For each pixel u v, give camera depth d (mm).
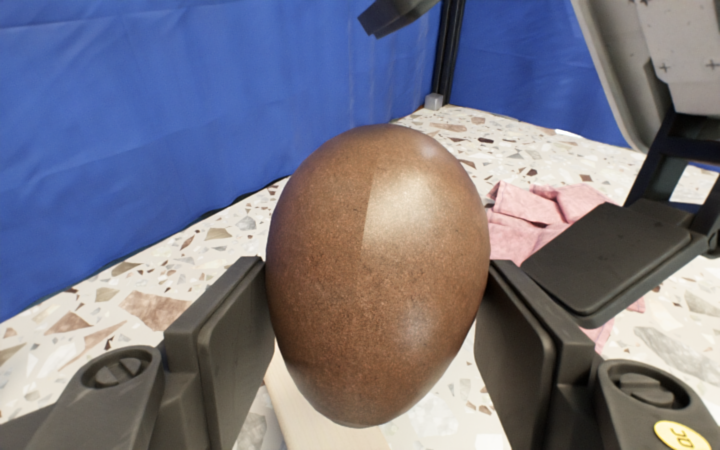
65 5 378
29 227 432
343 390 73
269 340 99
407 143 82
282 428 312
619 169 745
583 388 58
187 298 475
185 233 582
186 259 534
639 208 114
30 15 362
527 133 888
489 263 94
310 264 73
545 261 119
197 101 526
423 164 78
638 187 120
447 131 898
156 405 53
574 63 814
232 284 79
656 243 100
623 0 101
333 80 717
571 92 846
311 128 738
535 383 62
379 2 69
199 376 63
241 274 84
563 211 565
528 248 516
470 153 803
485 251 82
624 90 122
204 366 63
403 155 78
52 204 442
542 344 60
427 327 71
